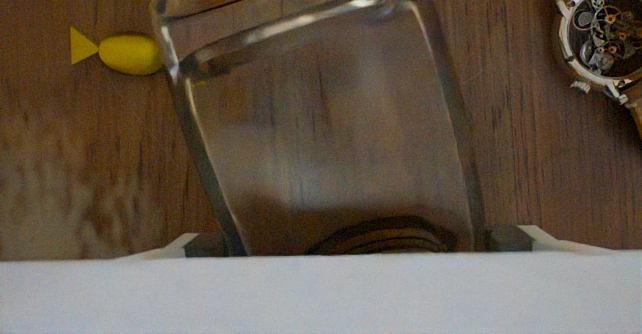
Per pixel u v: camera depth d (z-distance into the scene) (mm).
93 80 170
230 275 68
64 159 170
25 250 170
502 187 164
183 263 74
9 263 81
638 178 162
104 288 66
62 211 170
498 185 164
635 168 162
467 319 51
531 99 164
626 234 162
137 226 169
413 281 62
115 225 169
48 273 73
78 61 162
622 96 152
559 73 163
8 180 171
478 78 164
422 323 51
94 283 68
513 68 164
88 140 170
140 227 169
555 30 157
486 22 164
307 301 58
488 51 164
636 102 152
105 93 170
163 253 108
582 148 163
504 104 164
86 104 170
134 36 158
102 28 170
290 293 61
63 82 171
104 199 170
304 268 69
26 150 171
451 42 165
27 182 171
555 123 163
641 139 158
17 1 171
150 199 169
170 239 169
